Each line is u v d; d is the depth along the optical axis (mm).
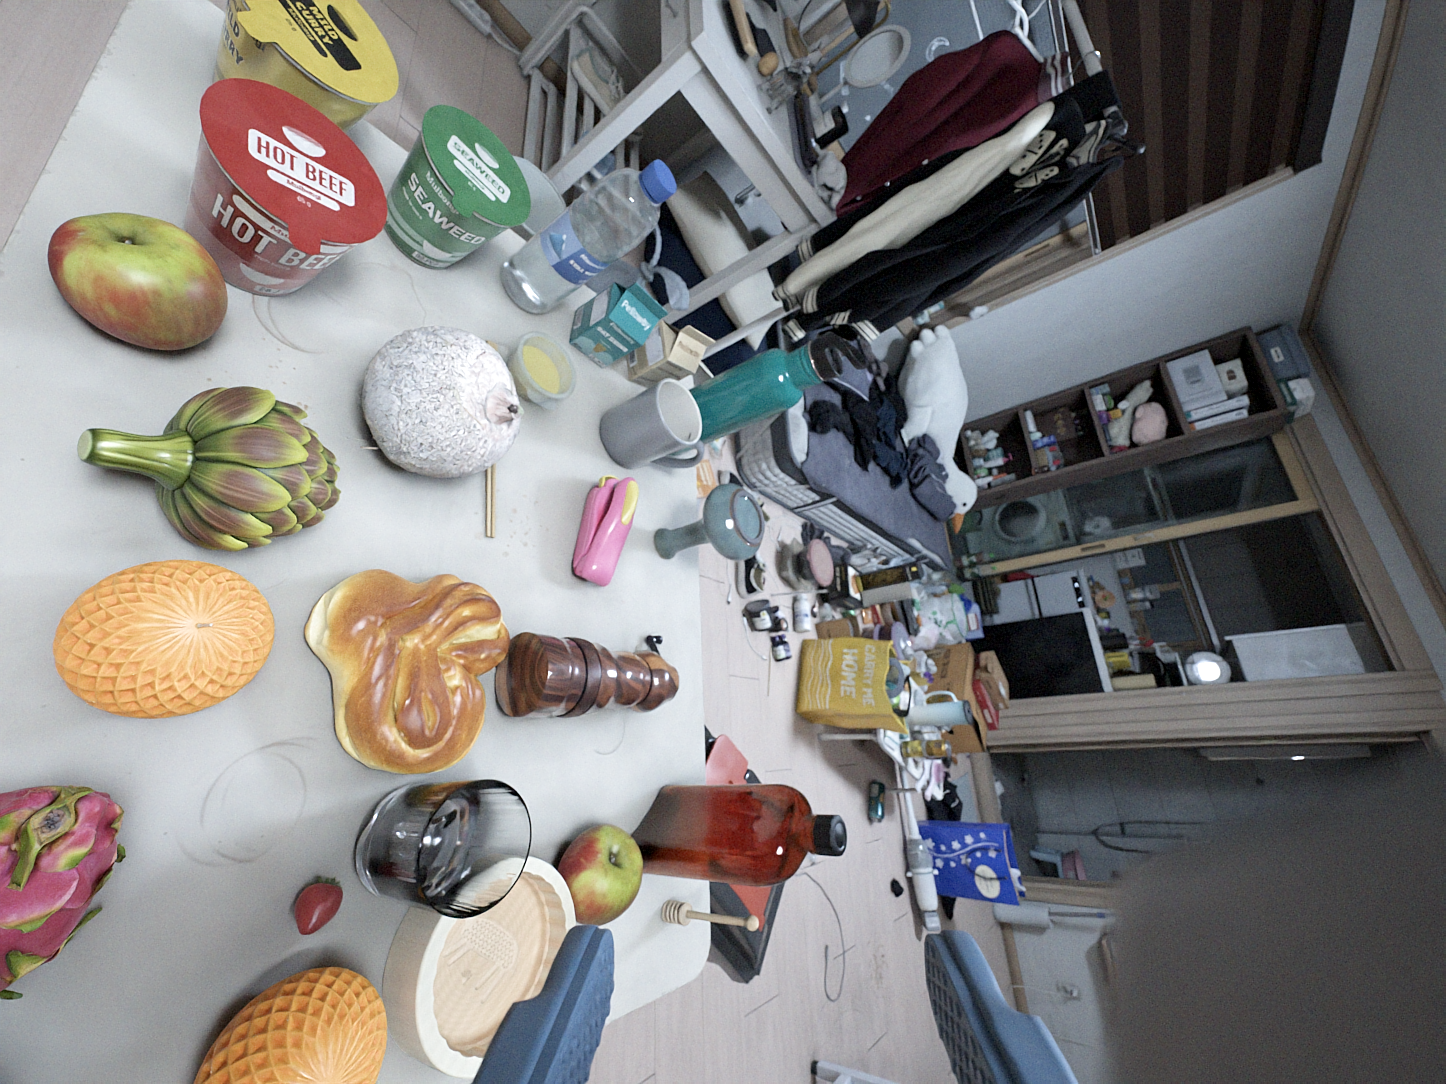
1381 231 2429
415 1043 362
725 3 1332
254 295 428
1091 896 3315
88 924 296
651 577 699
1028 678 4150
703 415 711
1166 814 4440
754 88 1366
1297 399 3141
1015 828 4369
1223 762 4326
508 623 528
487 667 455
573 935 141
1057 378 3749
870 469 2844
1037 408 3992
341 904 378
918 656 3304
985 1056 106
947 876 2723
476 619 456
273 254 385
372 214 402
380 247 519
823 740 2335
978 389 3829
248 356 414
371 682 386
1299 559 4463
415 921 393
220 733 352
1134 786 4593
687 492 801
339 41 417
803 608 2404
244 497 320
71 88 958
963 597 4103
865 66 1632
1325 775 4014
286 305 443
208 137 333
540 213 1517
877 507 2794
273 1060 288
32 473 319
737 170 2328
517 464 581
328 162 386
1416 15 1850
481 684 457
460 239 514
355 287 491
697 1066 1462
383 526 460
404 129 1460
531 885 462
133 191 387
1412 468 2752
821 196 1576
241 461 319
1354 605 4047
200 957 324
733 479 2213
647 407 640
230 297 415
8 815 226
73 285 318
